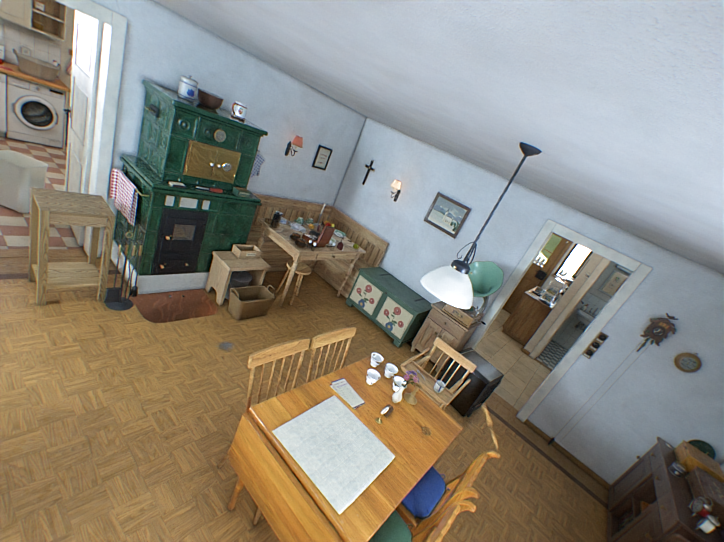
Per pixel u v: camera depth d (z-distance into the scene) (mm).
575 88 578
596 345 3376
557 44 464
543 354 6110
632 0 322
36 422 1870
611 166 997
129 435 2011
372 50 970
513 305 7402
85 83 2919
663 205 1201
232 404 2492
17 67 4720
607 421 3414
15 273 2718
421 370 2486
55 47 4960
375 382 2101
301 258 3671
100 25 2619
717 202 851
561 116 760
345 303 4641
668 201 1100
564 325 6875
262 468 1525
